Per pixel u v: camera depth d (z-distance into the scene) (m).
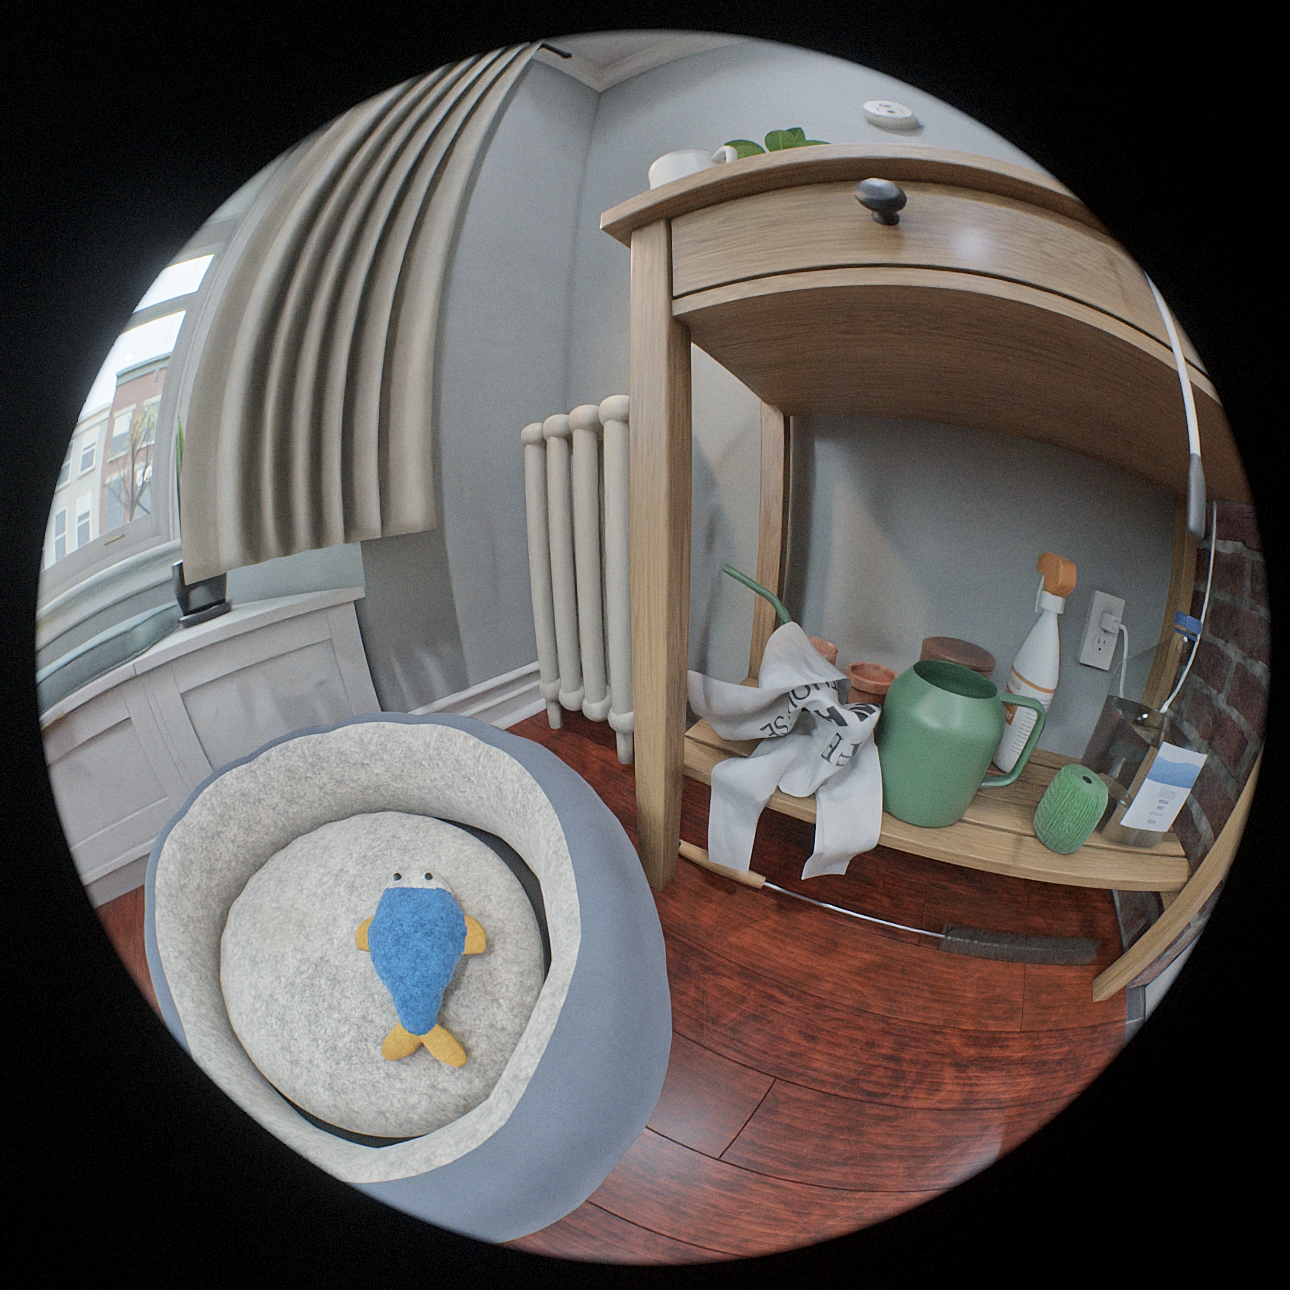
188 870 0.118
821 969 0.280
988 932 0.229
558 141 0.300
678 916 0.373
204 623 0.317
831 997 0.242
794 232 0.125
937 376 0.210
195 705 0.253
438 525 0.593
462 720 0.446
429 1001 0.166
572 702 0.706
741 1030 0.225
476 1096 0.112
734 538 0.626
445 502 0.592
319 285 0.188
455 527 0.624
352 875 0.281
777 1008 0.244
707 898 0.398
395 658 0.574
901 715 0.265
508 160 0.276
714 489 0.619
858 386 0.289
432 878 0.273
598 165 0.404
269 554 0.280
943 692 0.237
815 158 0.066
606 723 0.819
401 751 0.427
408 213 0.193
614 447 0.481
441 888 0.269
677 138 0.275
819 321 0.183
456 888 0.314
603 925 0.204
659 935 0.236
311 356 0.218
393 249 0.228
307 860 0.274
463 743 0.420
